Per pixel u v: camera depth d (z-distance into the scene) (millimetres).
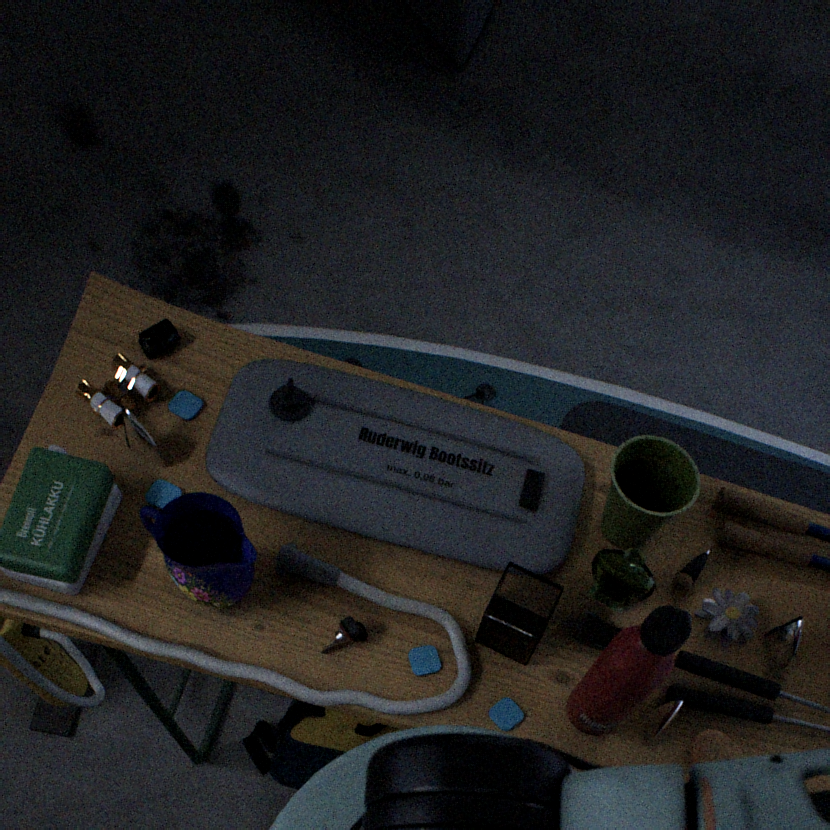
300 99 2052
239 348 971
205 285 1888
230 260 1917
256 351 973
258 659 867
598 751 898
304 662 874
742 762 362
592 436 1899
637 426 1927
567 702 901
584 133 2176
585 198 2134
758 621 976
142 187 1921
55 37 1955
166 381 943
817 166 2250
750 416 2031
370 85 2096
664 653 694
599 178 2155
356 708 869
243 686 1643
